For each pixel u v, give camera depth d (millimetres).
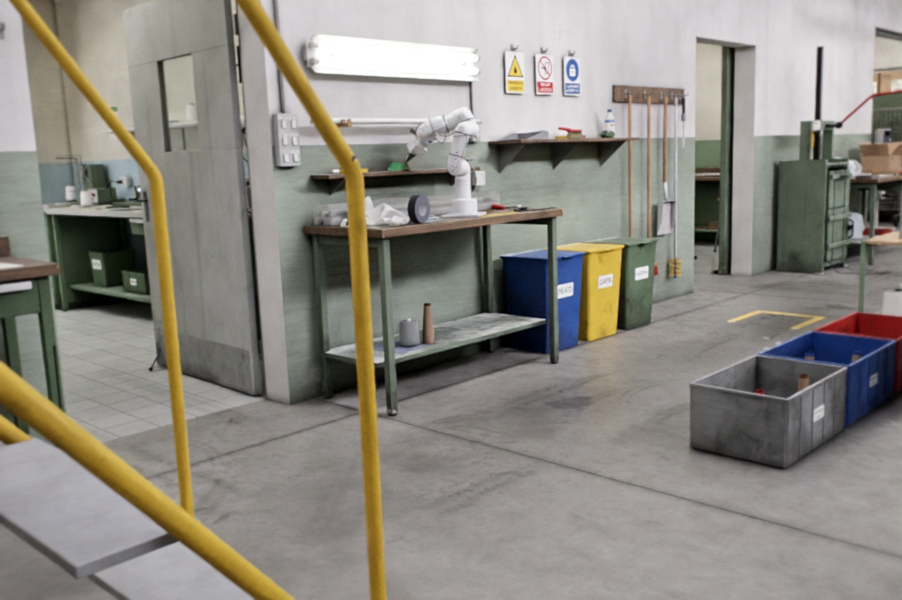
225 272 4590
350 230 1355
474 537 2793
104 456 1080
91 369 5343
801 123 7993
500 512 2981
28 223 3401
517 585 2472
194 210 4735
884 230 9360
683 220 7108
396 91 4724
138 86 4999
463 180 4542
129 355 5702
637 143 6506
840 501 2966
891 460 3327
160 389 4801
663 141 6679
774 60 8062
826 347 4311
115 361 5540
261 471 3464
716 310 6498
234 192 4407
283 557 2703
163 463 3601
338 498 3158
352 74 4495
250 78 4215
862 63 9676
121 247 7955
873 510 2884
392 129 4728
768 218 8276
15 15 3299
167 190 4928
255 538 2847
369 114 4602
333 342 4564
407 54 4654
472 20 5104
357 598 2433
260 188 4295
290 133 4197
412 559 2657
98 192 7705
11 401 996
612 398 4298
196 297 4864
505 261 5372
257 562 2676
